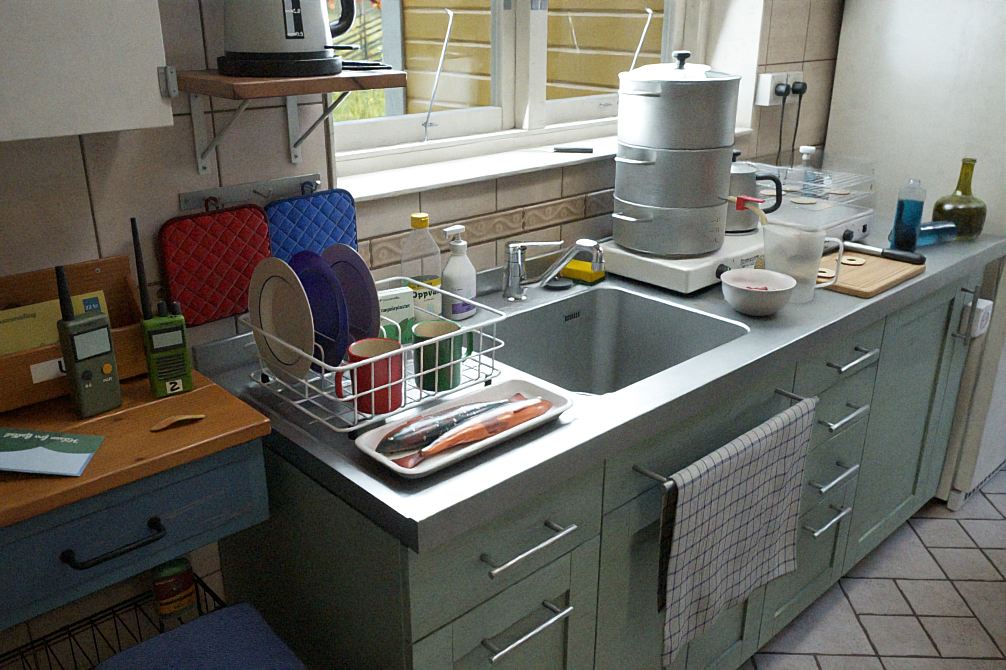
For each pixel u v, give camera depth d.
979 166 2.430
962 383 2.611
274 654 1.215
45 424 1.211
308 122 1.515
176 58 1.332
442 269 1.820
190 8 1.326
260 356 1.386
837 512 2.131
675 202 1.860
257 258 1.478
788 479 1.649
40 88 1.057
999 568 2.474
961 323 2.360
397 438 1.231
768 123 2.540
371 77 1.285
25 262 1.262
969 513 2.739
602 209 2.129
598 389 2.041
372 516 1.152
